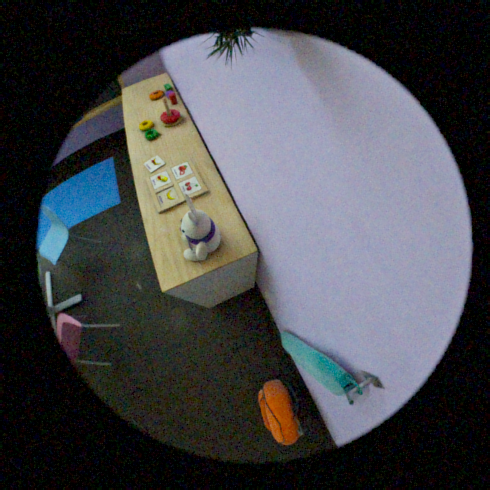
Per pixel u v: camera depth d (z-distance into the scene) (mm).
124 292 1390
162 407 1105
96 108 1518
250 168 431
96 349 1220
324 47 123
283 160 276
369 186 155
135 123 960
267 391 991
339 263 247
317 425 1081
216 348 1265
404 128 106
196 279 667
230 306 1373
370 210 164
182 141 895
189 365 1218
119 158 1921
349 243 212
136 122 963
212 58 349
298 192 274
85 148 1825
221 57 308
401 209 134
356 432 446
